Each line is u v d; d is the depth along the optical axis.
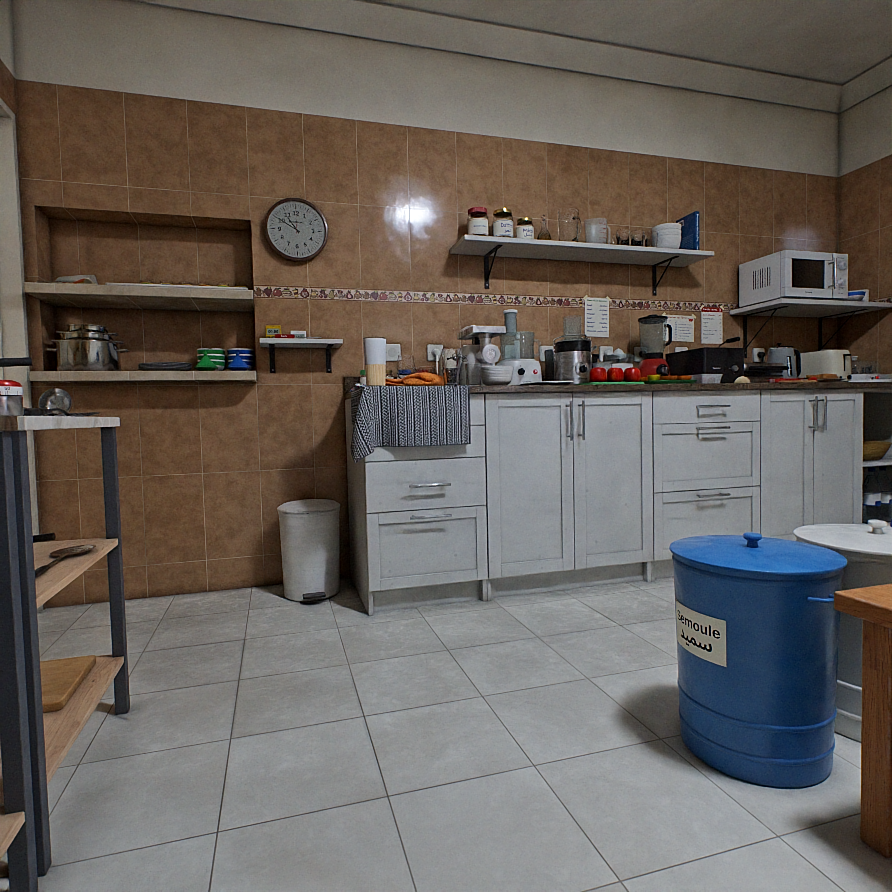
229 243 2.744
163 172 2.500
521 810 1.124
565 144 3.025
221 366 2.655
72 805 1.171
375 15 2.669
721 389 2.611
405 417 2.190
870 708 0.998
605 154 3.092
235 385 2.616
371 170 2.749
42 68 2.361
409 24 2.724
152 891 0.951
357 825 1.093
